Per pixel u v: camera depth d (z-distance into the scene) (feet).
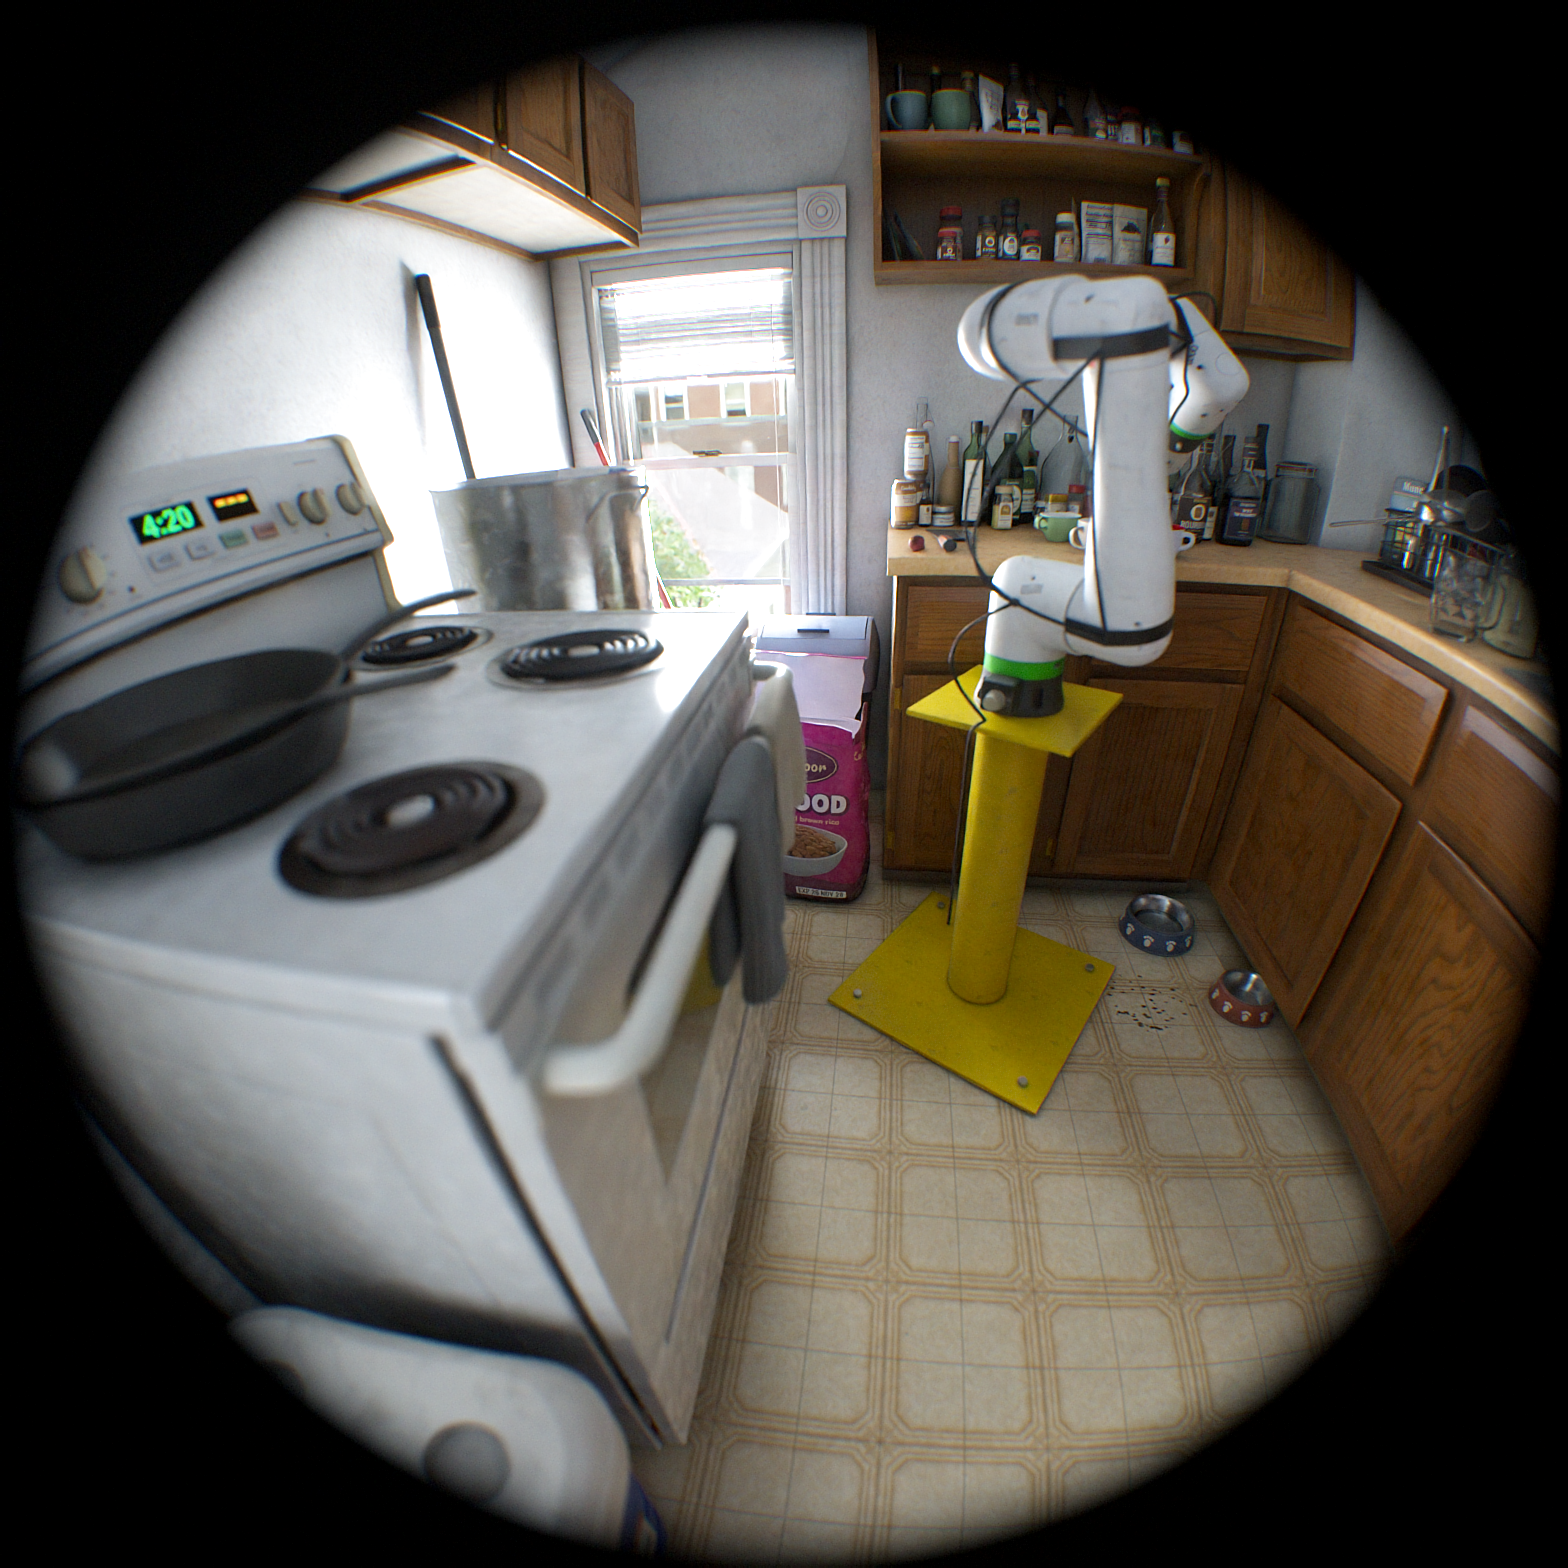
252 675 2.090
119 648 1.995
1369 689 3.468
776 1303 3.246
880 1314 3.176
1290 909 4.235
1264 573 4.286
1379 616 3.349
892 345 5.655
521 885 1.364
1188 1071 4.331
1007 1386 2.833
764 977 2.336
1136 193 4.723
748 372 5.961
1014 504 5.657
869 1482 2.511
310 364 3.226
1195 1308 3.033
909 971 5.245
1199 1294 3.092
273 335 2.938
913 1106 4.254
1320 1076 3.705
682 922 1.589
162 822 1.401
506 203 3.889
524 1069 1.208
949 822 5.633
